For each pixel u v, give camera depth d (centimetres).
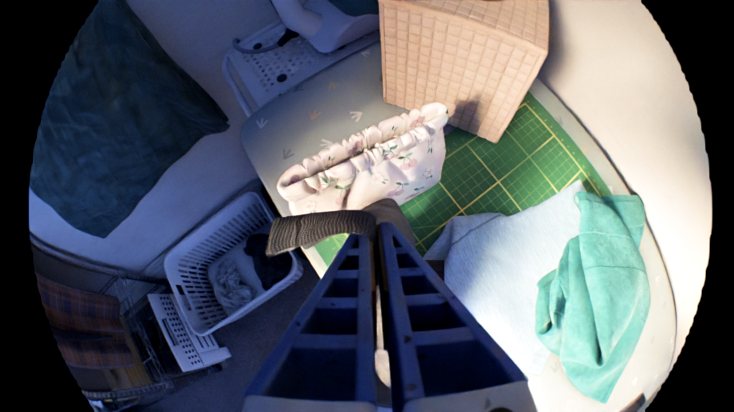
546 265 25.1
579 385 20.8
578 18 22.4
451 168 28.7
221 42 49.5
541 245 25.6
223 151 77.8
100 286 77.6
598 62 24.1
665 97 16.6
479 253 24.7
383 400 97.0
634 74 19.8
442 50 21.2
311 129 31.0
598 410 20.1
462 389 5.1
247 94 66.7
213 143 72.5
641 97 20.7
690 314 17.5
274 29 39.3
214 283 105.9
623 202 25.9
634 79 20.3
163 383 64.7
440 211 27.6
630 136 25.5
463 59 21.1
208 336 97.0
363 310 5.4
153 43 33.2
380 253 7.9
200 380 100.3
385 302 6.4
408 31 20.9
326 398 5.2
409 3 18.1
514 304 23.9
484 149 29.1
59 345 23.3
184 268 99.8
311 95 32.3
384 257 7.7
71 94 23.3
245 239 116.1
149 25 34.3
